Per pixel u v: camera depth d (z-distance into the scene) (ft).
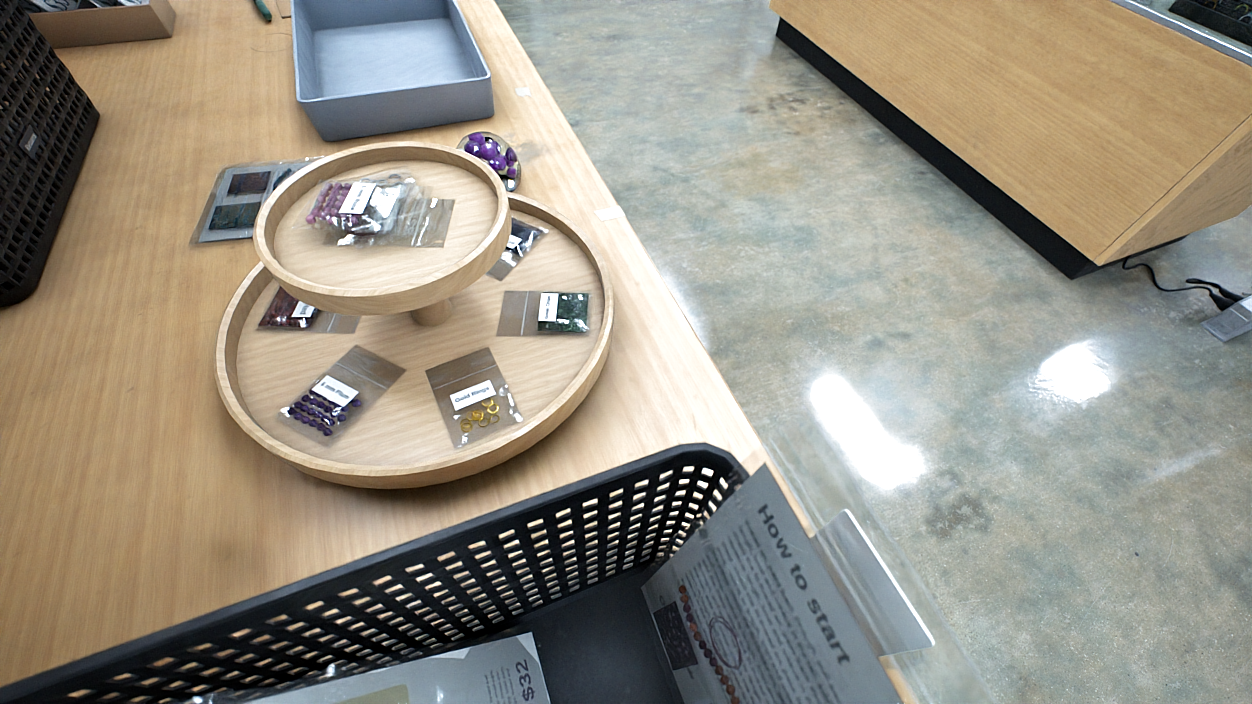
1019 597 2.685
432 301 0.996
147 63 2.129
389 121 1.908
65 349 1.310
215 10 2.442
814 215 4.438
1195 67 3.052
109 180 1.694
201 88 2.047
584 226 1.713
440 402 1.193
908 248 4.263
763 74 5.886
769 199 4.529
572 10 6.564
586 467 1.215
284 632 0.645
